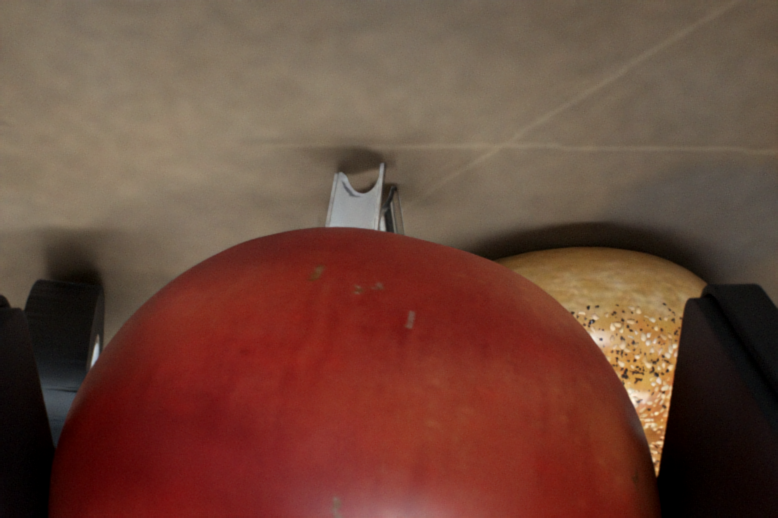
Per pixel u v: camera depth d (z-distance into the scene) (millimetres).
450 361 89
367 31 204
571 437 89
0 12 194
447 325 92
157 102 219
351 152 236
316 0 196
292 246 102
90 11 195
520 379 90
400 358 88
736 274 288
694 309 95
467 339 92
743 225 266
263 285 95
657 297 253
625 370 246
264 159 237
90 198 247
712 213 261
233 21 200
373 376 86
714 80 218
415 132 231
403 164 240
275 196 249
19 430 96
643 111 226
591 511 87
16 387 95
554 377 93
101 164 236
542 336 96
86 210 251
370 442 83
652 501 97
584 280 254
